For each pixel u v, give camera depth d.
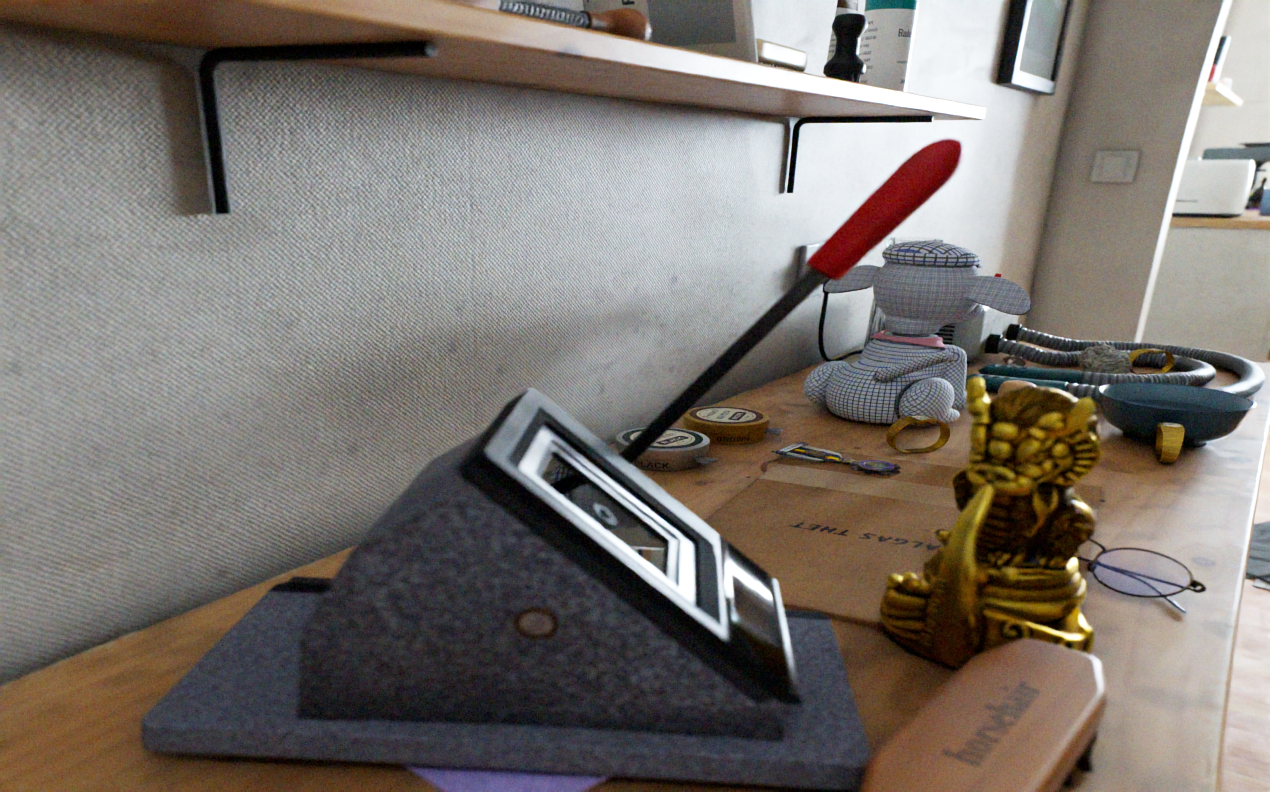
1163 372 1.289
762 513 0.741
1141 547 0.703
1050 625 0.536
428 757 0.420
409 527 0.397
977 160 1.823
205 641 0.541
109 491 0.544
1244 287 2.853
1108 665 0.537
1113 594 0.625
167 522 0.578
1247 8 4.451
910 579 0.535
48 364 0.502
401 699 0.425
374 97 0.636
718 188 1.038
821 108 0.951
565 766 0.418
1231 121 4.569
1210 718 0.491
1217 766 0.455
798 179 1.198
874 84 1.089
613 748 0.414
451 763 0.421
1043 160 2.267
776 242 1.186
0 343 0.482
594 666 0.416
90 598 0.549
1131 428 0.958
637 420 1.003
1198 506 0.792
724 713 0.420
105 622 0.560
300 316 0.623
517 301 0.799
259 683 0.456
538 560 0.401
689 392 0.520
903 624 0.532
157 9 0.386
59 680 0.501
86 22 0.440
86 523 0.537
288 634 0.502
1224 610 0.608
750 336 0.507
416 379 0.722
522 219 0.783
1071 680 0.447
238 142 0.563
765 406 1.082
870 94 0.857
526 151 0.770
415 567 0.403
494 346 0.787
